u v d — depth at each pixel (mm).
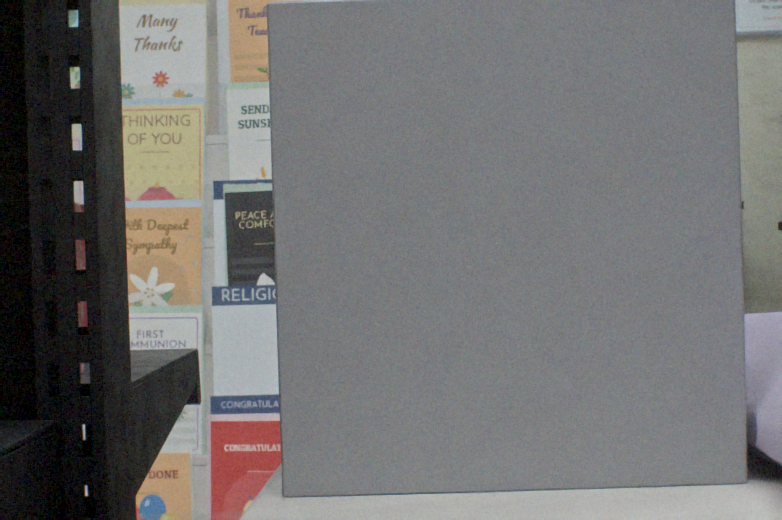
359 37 664
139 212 2404
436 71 664
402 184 665
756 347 781
